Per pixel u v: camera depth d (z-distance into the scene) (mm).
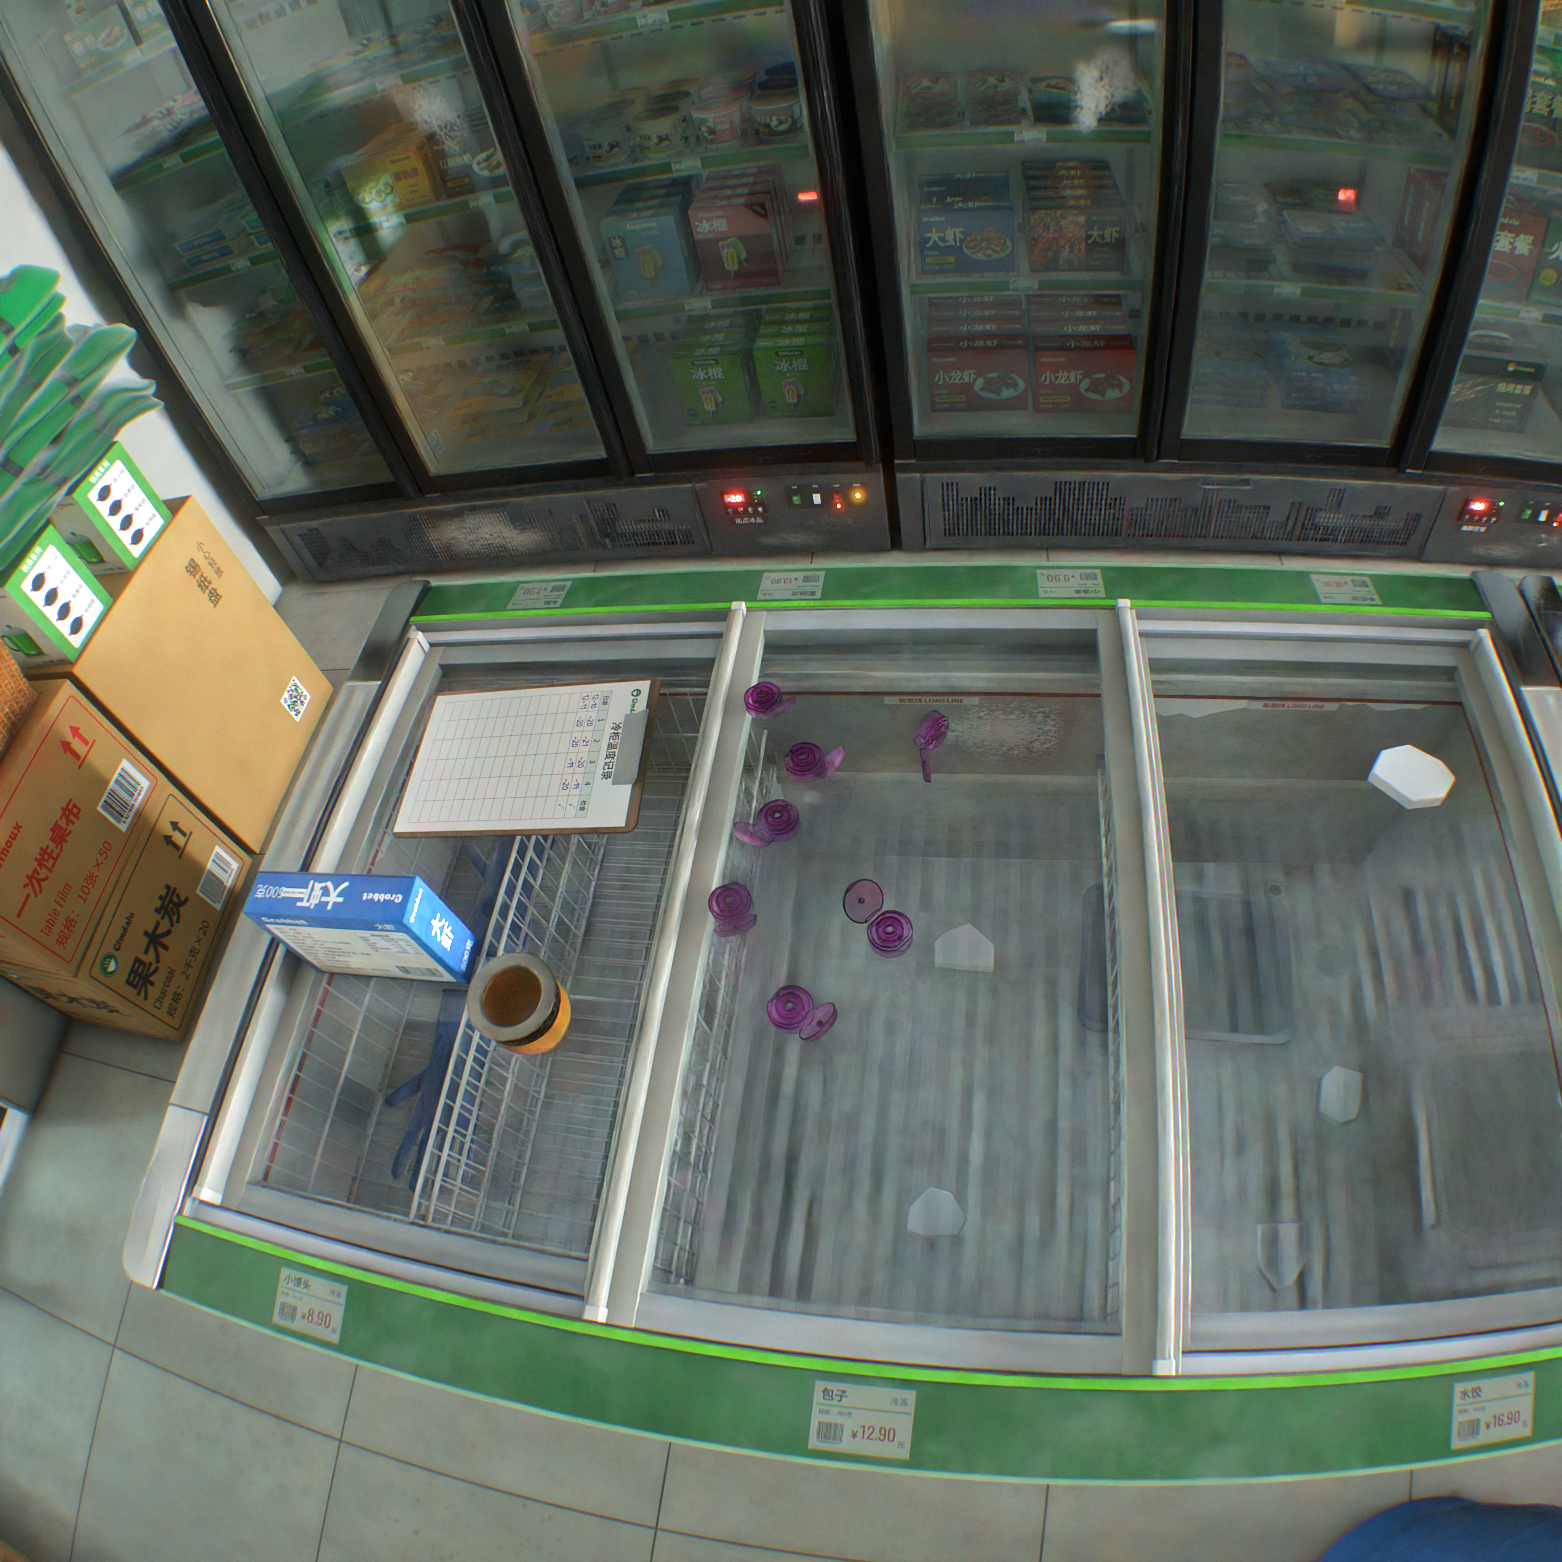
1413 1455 547
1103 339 1987
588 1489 1297
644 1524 1254
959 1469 625
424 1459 1348
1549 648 938
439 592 1323
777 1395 677
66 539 1716
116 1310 1550
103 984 1690
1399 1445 555
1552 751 864
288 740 2295
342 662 2538
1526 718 898
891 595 1155
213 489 2463
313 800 1118
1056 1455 616
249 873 2156
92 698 1690
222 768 2058
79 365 1586
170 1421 1407
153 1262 795
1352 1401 583
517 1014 911
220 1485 1330
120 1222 1666
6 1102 1767
